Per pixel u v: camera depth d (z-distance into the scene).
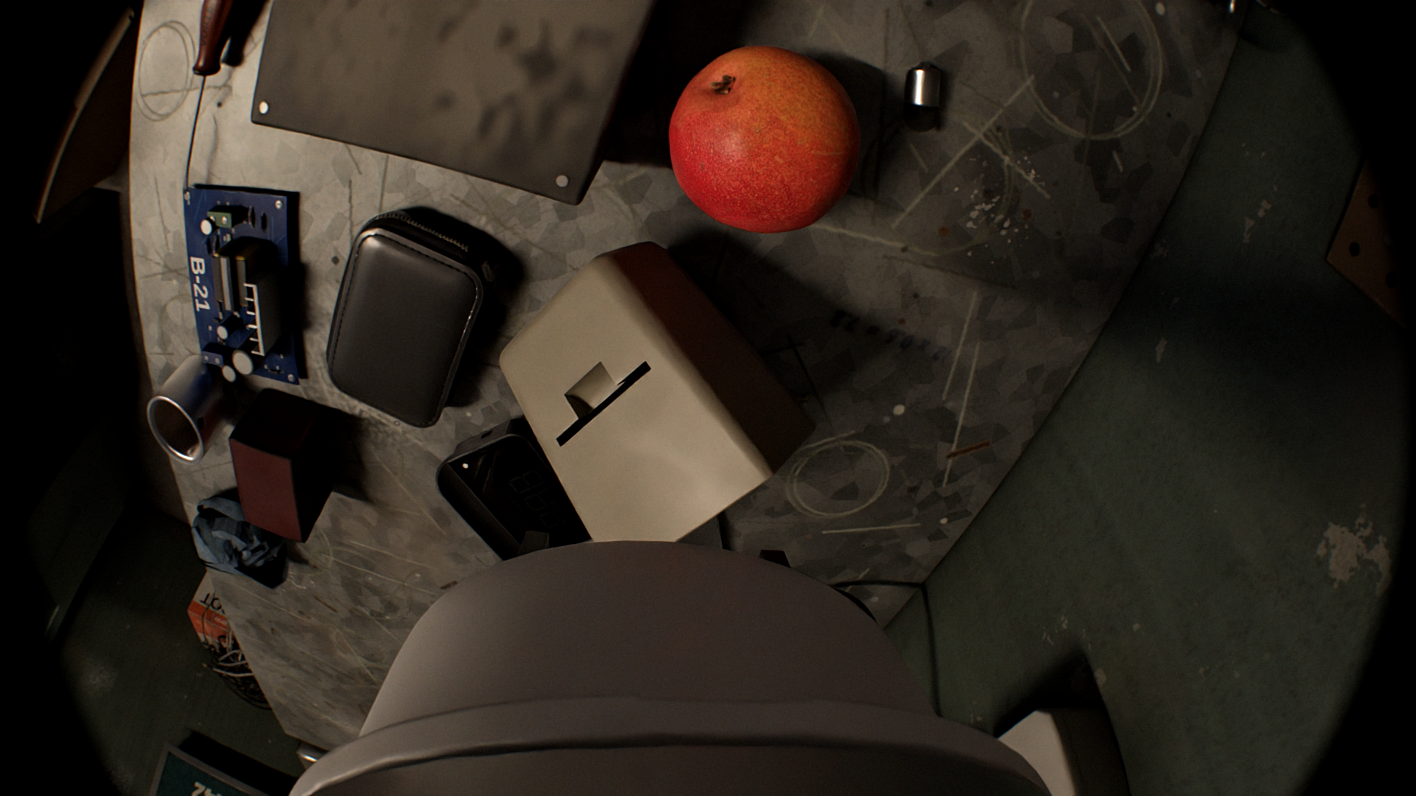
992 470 0.388
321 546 0.426
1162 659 0.226
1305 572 0.161
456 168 0.209
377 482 0.386
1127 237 0.292
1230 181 0.232
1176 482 0.251
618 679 0.054
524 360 0.258
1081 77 0.243
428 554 0.427
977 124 0.262
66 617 1.105
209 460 0.376
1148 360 0.288
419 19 0.173
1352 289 0.153
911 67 0.238
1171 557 0.242
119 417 1.377
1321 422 0.168
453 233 0.287
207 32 0.188
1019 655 0.329
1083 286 0.311
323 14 0.165
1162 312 0.281
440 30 0.177
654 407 0.237
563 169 0.212
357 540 0.421
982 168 0.275
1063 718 0.242
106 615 1.223
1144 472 0.275
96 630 1.161
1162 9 0.212
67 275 0.844
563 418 0.254
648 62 0.248
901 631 0.464
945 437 0.371
